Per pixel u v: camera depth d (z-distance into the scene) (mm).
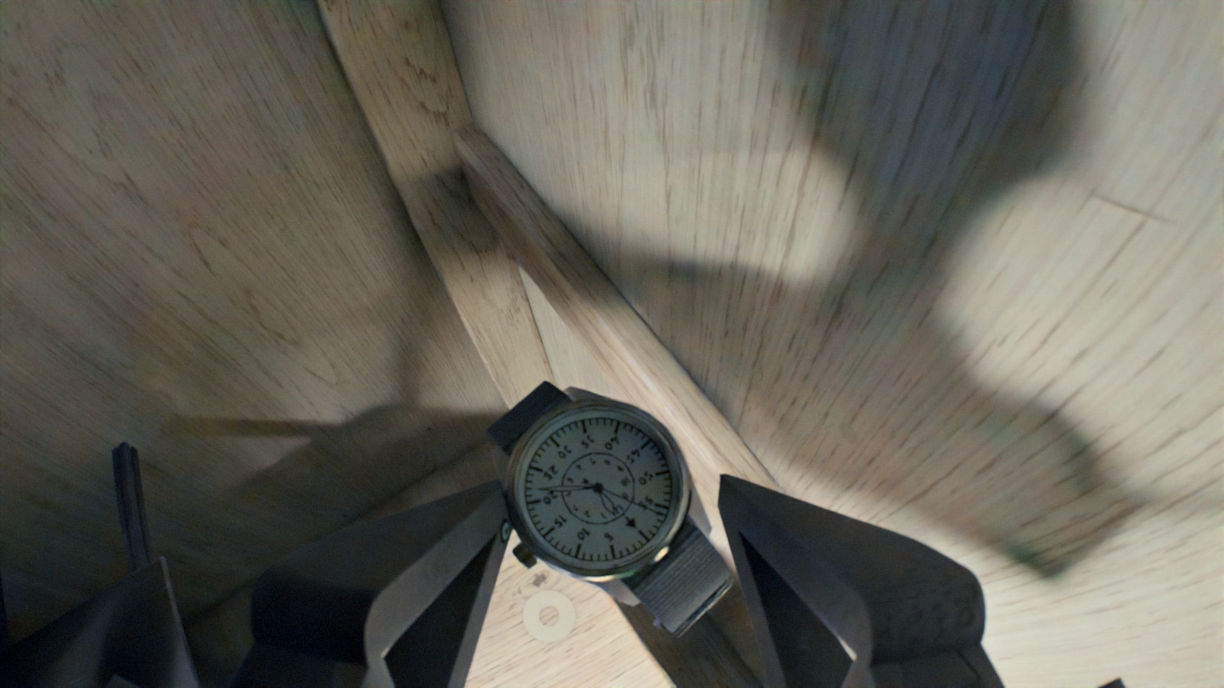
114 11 188
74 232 258
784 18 101
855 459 173
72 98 202
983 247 90
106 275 298
